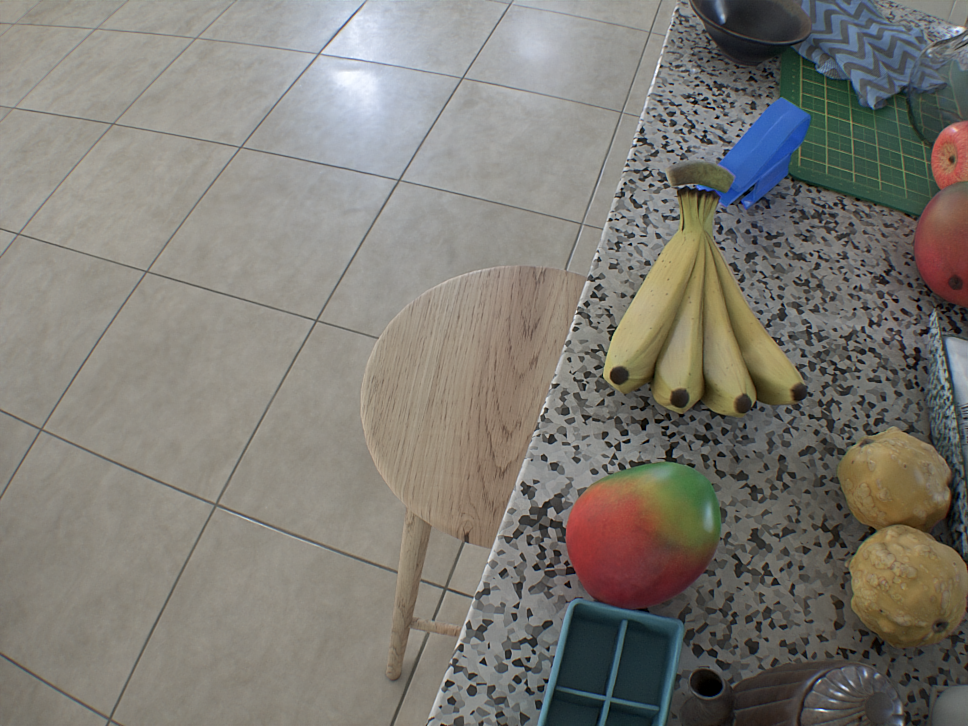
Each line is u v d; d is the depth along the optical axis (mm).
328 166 2016
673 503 385
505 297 904
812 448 494
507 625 430
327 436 1559
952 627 374
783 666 352
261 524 1447
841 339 546
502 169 2006
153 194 1968
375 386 834
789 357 536
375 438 799
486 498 761
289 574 1391
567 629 399
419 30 2396
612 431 503
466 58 2300
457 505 757
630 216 613
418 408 819
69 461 1512
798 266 586
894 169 654
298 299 1759
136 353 1672
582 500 423
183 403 1599
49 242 1876
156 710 1228
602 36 2385
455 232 1877
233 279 1794
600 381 525
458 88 2210
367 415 814
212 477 1502
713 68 738
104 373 1641
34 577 1359
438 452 790
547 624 430
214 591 1366
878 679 293
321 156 2039
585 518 412
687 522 381
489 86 2216
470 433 803
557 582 445
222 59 2328
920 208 625
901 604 379
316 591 1373
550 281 918
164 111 2179
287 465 1520
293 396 1612
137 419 1575
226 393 1615
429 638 1327
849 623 424
